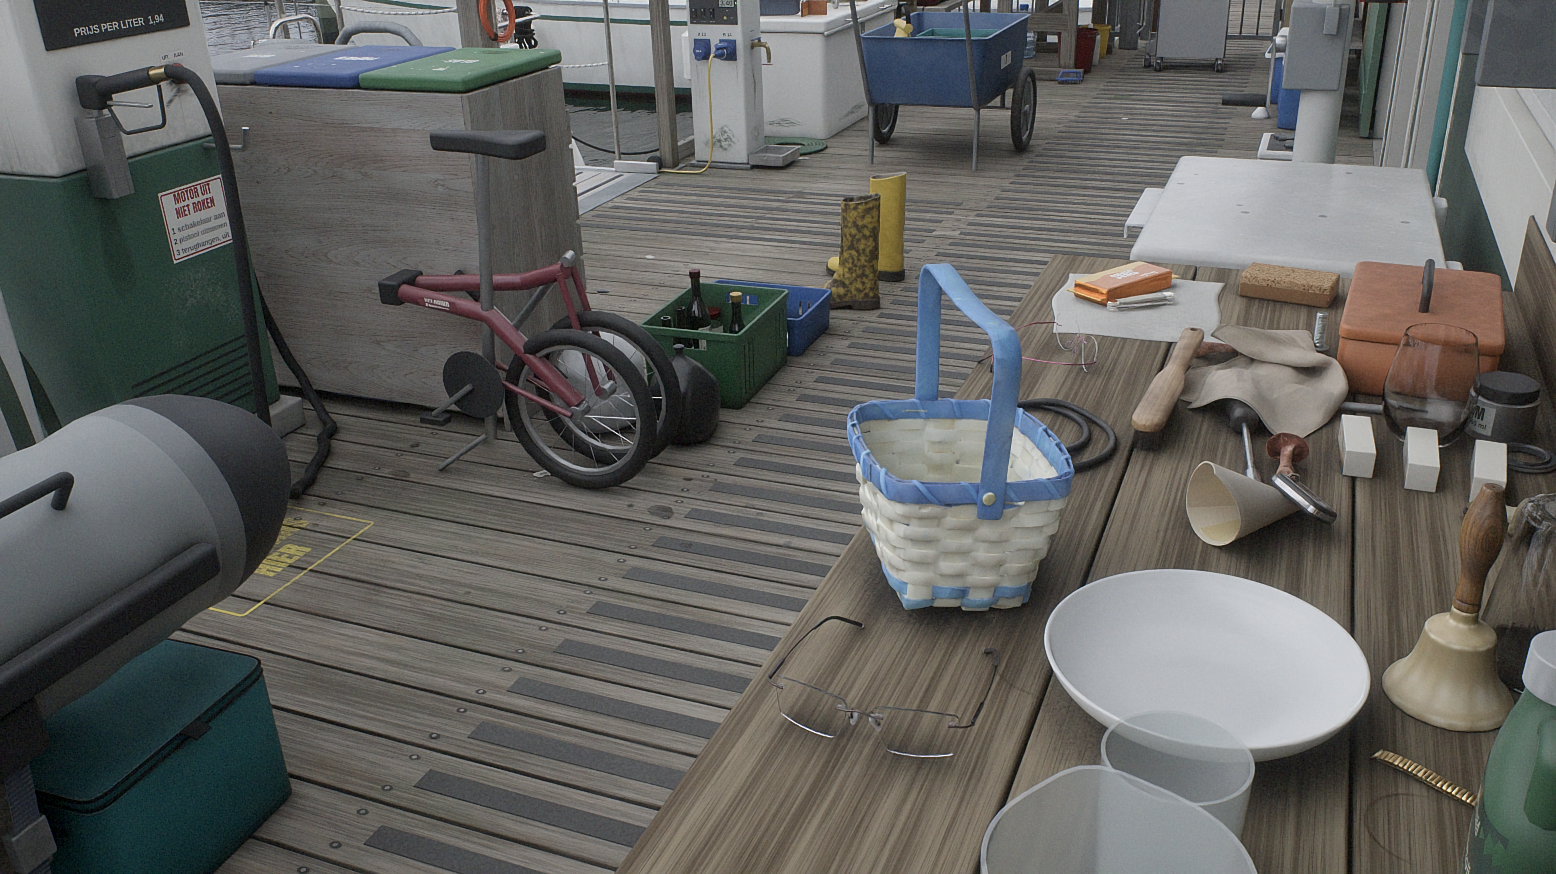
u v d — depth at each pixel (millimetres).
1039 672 913
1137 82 7889
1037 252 4720
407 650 2480
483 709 2301
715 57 5769
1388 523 1090
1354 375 1332
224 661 2000
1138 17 9009
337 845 1991
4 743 1515
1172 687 877
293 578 2746
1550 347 1345
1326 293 1576
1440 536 1067
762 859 753
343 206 3315
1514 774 592
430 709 2306
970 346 3870
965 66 5669
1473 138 2270
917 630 967
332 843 1996
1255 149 6140
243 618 2604
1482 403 1219
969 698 888
